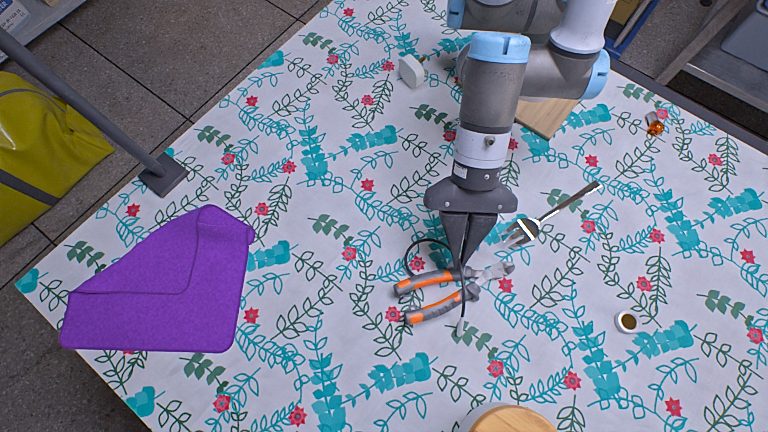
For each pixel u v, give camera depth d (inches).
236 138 26.95
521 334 22.47
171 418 21.01
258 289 23.38
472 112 16.70
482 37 15.37
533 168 26.12
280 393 21.43
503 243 24.33
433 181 25.80
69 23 68.24
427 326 22.63
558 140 26.85
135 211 25.11
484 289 23.36
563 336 22.42
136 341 22.33
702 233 24.53
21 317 51.08
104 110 62.05
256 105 27.87
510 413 17.74
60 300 23.18
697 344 22.26
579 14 16.74
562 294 23.25
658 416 21.00
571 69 18.19
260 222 24.84
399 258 24.02
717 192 25.49
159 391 21.47
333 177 25.91
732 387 21.49
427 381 21.62
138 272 23.65
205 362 21.98
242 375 21.74
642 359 21.99
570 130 27.12
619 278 23.57
